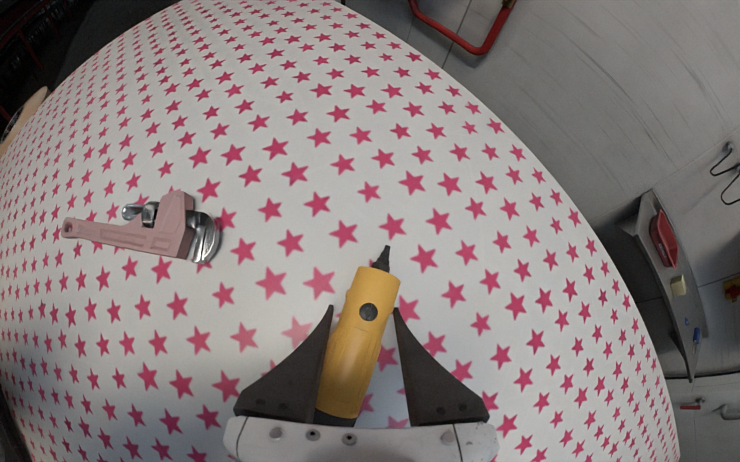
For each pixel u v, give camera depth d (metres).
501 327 0.234
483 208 0.278
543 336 0.236
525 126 0.712
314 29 0.358
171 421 0.151
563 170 0.685
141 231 0.188
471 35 0.640
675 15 0.150
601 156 0.546
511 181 0.299
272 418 0.090
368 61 0.339
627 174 0.498
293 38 0.342
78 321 0.153
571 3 0.349
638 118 0.392
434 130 0.306
